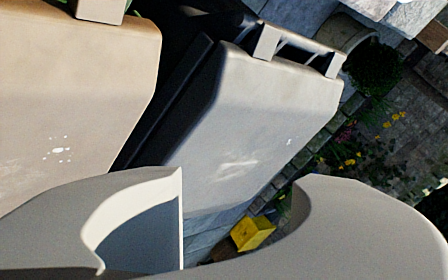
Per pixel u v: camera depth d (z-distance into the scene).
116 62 0.503
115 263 0.089
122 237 0.092
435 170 4.257
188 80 0.711
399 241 0.068
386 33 3.524
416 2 1.058
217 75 0.662
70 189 0.091
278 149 1.007
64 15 0.443
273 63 0.765
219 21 0.715
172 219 0.115
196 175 0.849
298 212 0.099
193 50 0.693
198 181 0.879
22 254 0.062
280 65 0.785
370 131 4.473
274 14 2.408
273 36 0.721
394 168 4.461
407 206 0.089
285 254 0.063
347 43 2.654
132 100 0.544
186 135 0.706
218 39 0.714
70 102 0.482
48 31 0.432
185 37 0.721
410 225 0.075
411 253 0.064
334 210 0.081
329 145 4.602
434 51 1.292
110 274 0.058
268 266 0.060
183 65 0.707
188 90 0.698
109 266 0.086
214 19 0.721
